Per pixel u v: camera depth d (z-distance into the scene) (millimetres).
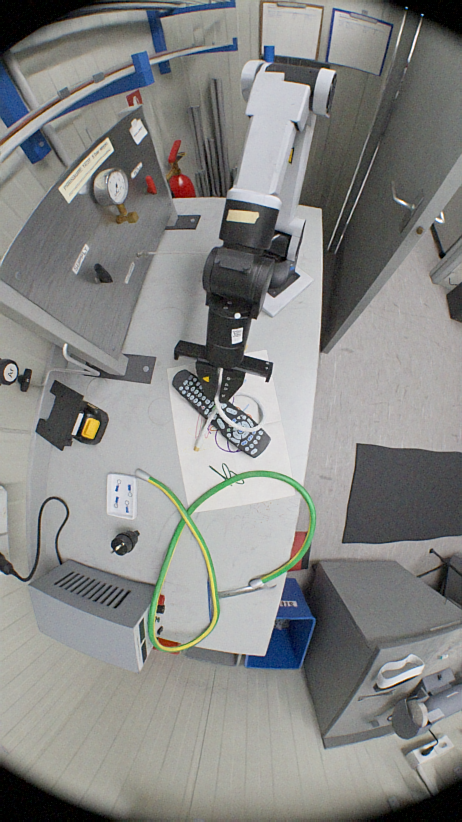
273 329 513
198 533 438
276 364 502
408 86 244
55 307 263
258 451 453
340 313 1134
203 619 425
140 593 391
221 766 230
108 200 258
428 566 1210
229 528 457
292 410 488
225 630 420
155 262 550
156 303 531
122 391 502
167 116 513
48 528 460
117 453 484
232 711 530
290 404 489
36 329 260
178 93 470
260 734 404
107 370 470
